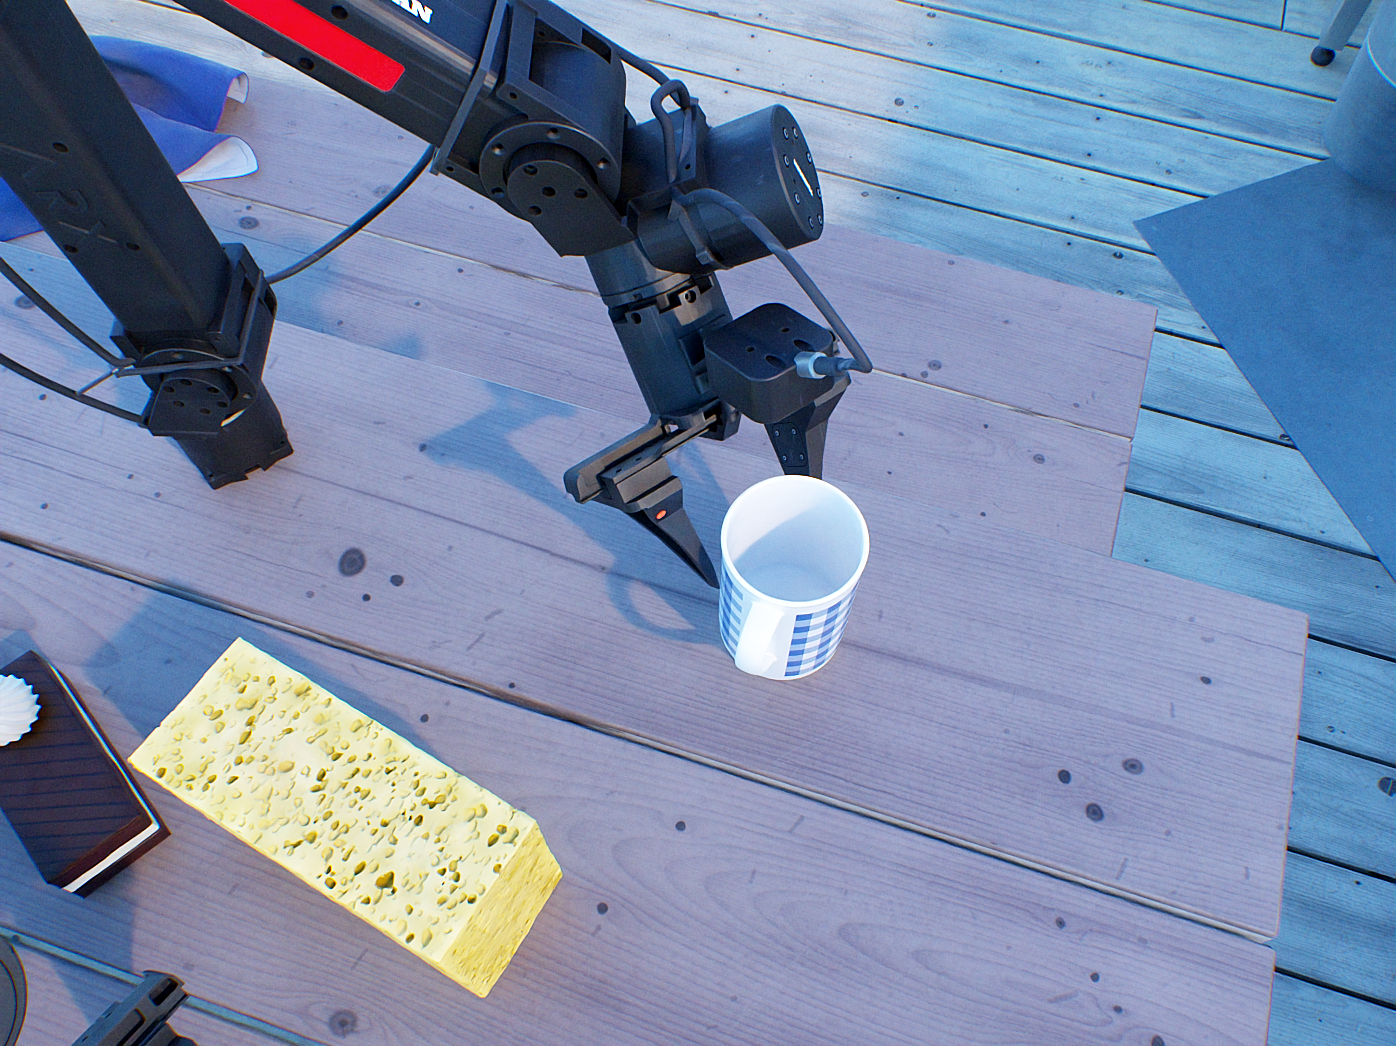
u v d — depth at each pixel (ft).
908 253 4.003
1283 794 2.127
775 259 3.980
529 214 1.661
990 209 6.063
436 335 3.811
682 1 6.734
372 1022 1.926
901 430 3.678
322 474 2.393
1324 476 5.356
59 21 1.563
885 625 2.264
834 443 3.652
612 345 3.806
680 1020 1.936
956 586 2.305
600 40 1.657
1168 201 6.109
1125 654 2.246
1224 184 6.170
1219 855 2.075
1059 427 3.694
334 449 2.421
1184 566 5.146
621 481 1.846
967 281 3.952
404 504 2.365
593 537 2.339
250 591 2.272
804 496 2.047
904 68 6.519
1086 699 2.203
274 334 2.550
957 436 3.672
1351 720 4.837
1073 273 5.877
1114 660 2.240
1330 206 6.101
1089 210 6.071
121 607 2.252
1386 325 5.755
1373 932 4.452
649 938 1.994
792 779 2.125
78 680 2.184
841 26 6.663
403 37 1.448
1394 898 4.510
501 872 1.659
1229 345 5.682
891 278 3.952
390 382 2.499
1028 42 6.632
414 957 1.973
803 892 2.033
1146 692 2.212
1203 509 5.294
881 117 6.363
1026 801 2.113
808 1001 1.953
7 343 2.526
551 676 2.205
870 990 1.963
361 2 1.411
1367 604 5.079
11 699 1.958
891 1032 1.934
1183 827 2.097
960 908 2.026
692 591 2.290
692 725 2.166
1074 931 2.012
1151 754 2.157
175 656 2.209
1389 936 4.446
